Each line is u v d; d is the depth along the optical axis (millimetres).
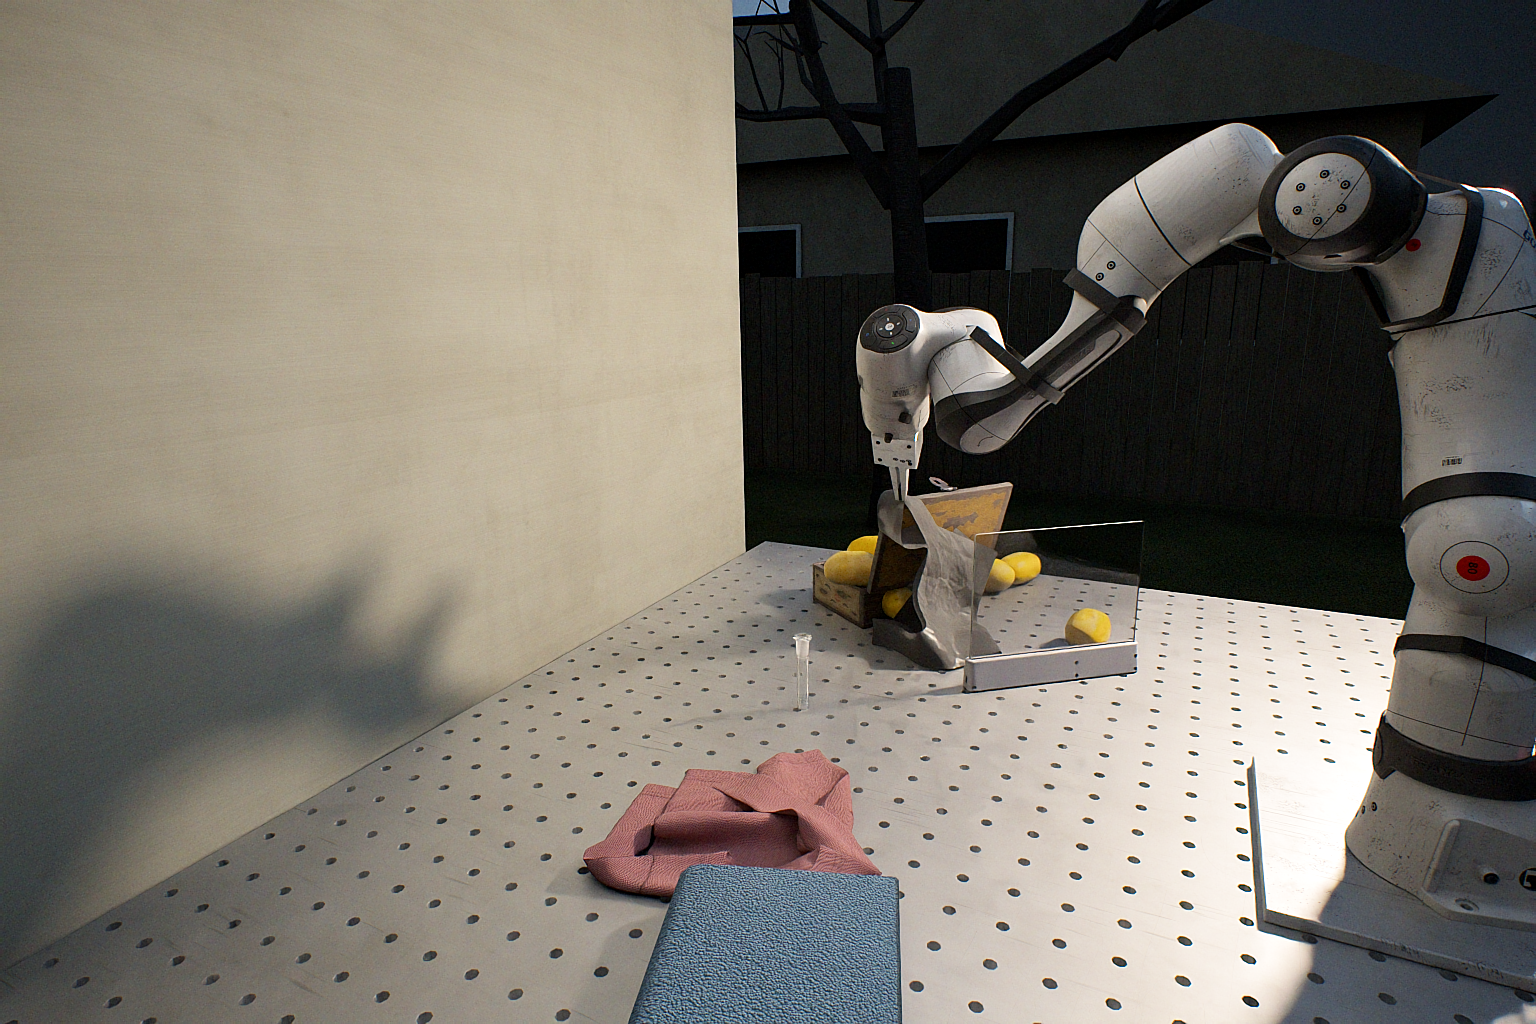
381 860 895
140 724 890
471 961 757
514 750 1109
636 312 1588
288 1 956
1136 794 991
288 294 988
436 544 1218
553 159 1354
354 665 1116
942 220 9093
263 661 1004
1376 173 697
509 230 1285
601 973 750
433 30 1130
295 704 1046
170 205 869
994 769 1047
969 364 985
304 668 1052
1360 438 5459
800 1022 627
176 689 919
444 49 1149
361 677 1127
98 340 824
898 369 997
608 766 1068
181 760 931
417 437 1170
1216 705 1198
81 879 855
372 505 1117
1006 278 6200
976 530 1500
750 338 7228
